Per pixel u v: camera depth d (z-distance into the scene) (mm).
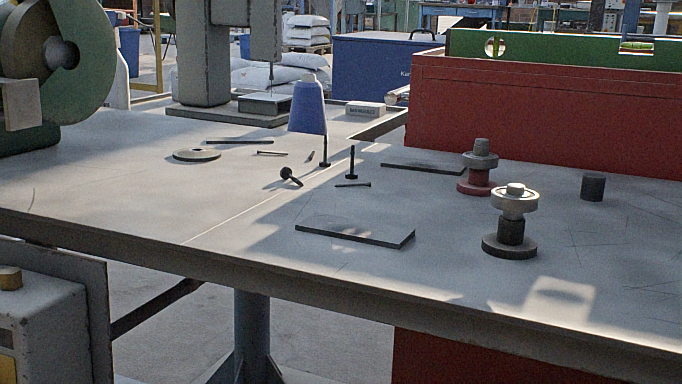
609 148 1056
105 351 790
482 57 1158
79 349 777
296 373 1958
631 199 903
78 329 771
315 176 956
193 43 1491
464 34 1160
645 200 901
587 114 1056
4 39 880
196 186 889
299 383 1910
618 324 560
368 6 13337
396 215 805
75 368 776
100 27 982
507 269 661
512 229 690
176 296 1027
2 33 883
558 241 741
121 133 1173
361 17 6604
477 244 723
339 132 1441
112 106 1494
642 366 559
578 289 623
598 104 1046
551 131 1084
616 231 779
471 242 728
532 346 593
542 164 1069
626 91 1026
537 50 1119
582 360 578
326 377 1966
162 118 1311
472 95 1121
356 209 821
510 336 599
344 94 2918
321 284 665
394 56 2787
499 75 1095
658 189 954
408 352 1290
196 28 1479
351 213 806
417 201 861
